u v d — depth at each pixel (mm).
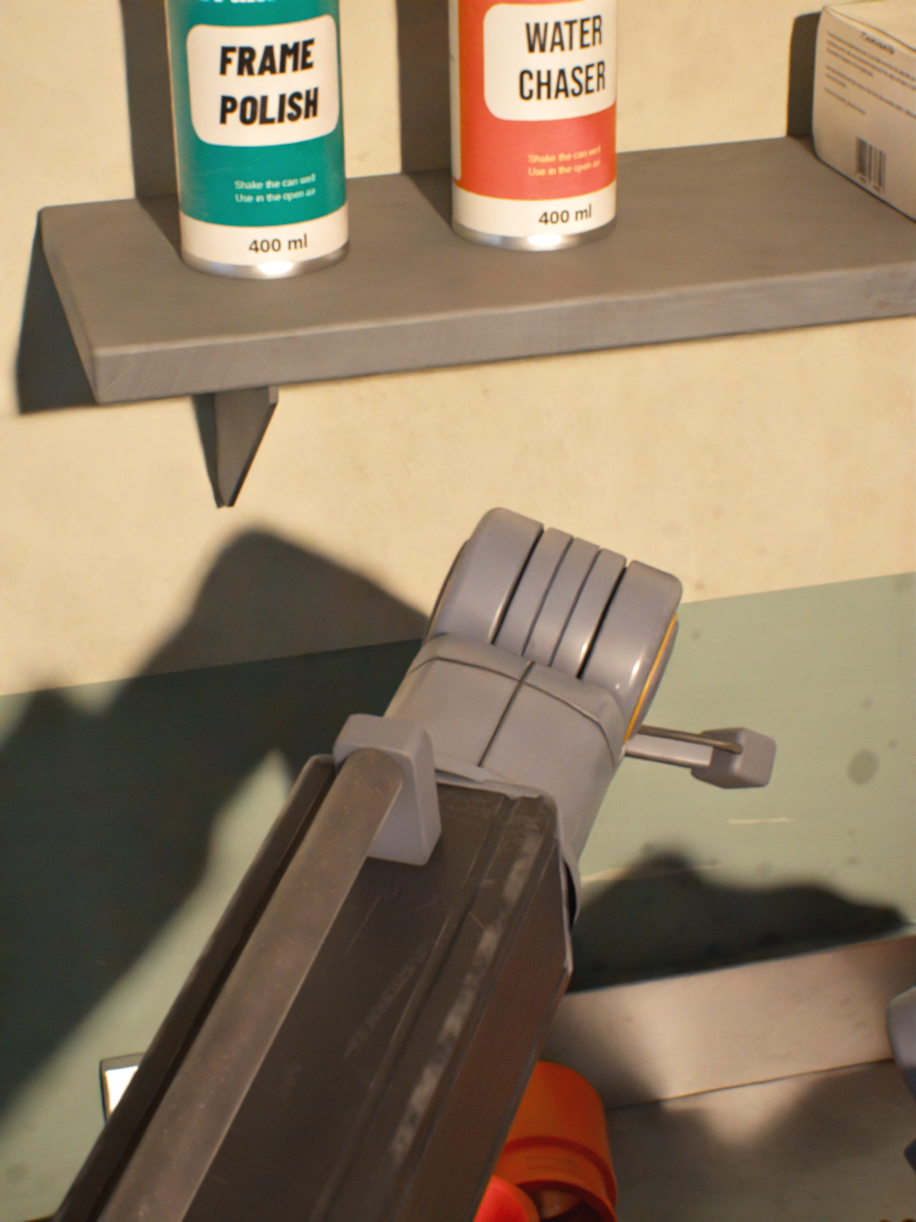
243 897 603
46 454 1073
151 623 1121
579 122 935
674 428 1144
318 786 634
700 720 1219
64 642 1114
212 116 905
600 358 1119
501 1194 1105
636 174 1041
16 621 1104
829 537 1192
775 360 1142
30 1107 1220
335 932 591
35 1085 1215
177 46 905
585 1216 1191
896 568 1209
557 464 1137
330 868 557
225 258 929
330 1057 559
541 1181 1133
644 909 1261
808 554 1193
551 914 633
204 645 1133
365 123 1043
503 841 611
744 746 838
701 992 1276
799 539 1188
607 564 713
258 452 1097
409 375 1099
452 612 702
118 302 909
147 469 1087
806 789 1254
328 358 887
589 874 1243
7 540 1086
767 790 1248
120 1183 491
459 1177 582
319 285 921
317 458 1106
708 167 1048
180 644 1129
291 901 548
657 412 1139
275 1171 533
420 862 606
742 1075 1308
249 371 882
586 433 1134
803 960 1284
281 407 1091
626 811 1232
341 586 1137
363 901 598
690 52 1066
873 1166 1250
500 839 612
